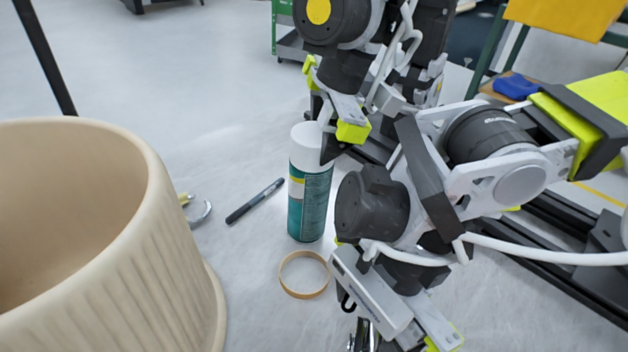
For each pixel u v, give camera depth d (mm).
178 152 677
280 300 456
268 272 487
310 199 465
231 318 432
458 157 268
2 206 335
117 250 209
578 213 578
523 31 2449
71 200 374
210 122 2050
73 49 2670
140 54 2704
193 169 642
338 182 649
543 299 492
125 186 363
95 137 318
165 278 255
